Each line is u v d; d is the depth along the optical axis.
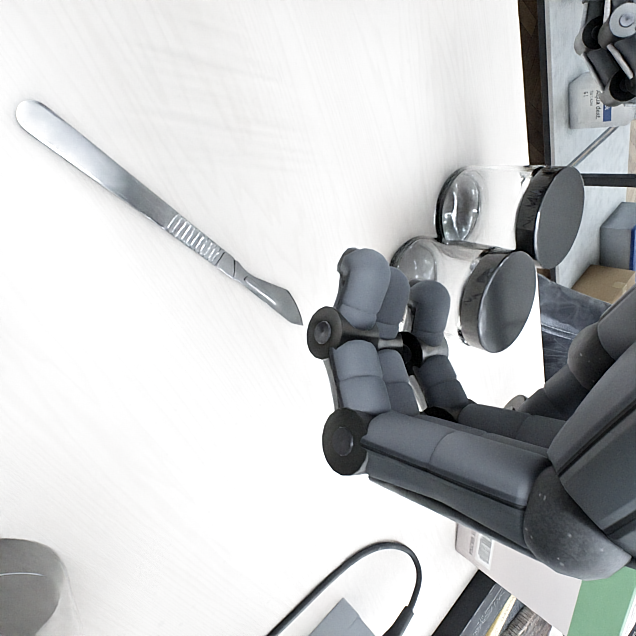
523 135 0.333
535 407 0.102
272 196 0.211
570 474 0.051
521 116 0.325
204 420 0.221
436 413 0.105
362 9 0.215
